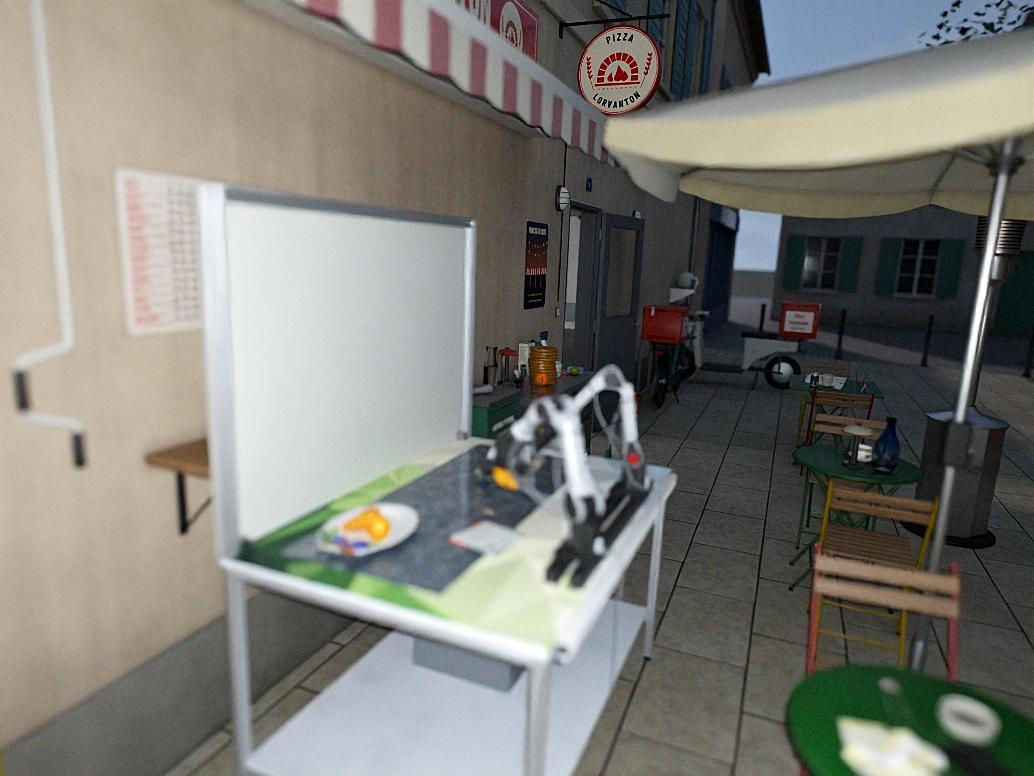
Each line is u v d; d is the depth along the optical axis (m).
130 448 1.923
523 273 4.533
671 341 7.256
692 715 2.540
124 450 1.906
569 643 1.480
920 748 1.342
